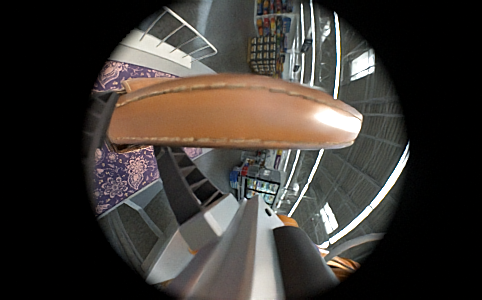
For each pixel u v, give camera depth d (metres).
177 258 0.211
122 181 0.111
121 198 0.105
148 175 0.171
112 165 0.093
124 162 0.116
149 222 0.492
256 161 10.760
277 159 9.801
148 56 0.106
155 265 0.124
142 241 0.568
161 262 0.146
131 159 0.131
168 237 0.209
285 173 4.638
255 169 4.727
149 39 0.087
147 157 0.167
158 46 0.111
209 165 1.982
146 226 0.668
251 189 4.349
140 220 0.615
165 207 0.973
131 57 0.078
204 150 0.392
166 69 0.158
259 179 4.003
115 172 0.099
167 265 0.162
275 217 0.058
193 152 0.327
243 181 4.266
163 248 0.174
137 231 0.549
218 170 2.423
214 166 2.195
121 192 0.107
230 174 3.344
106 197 0.076
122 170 0.112
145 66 0.111
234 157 3.492
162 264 0.147
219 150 2.317
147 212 0.716
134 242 0.476
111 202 0.084
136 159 0.142
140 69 0.104
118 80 0.075
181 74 0.203
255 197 0.065
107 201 0.077
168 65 0.158
